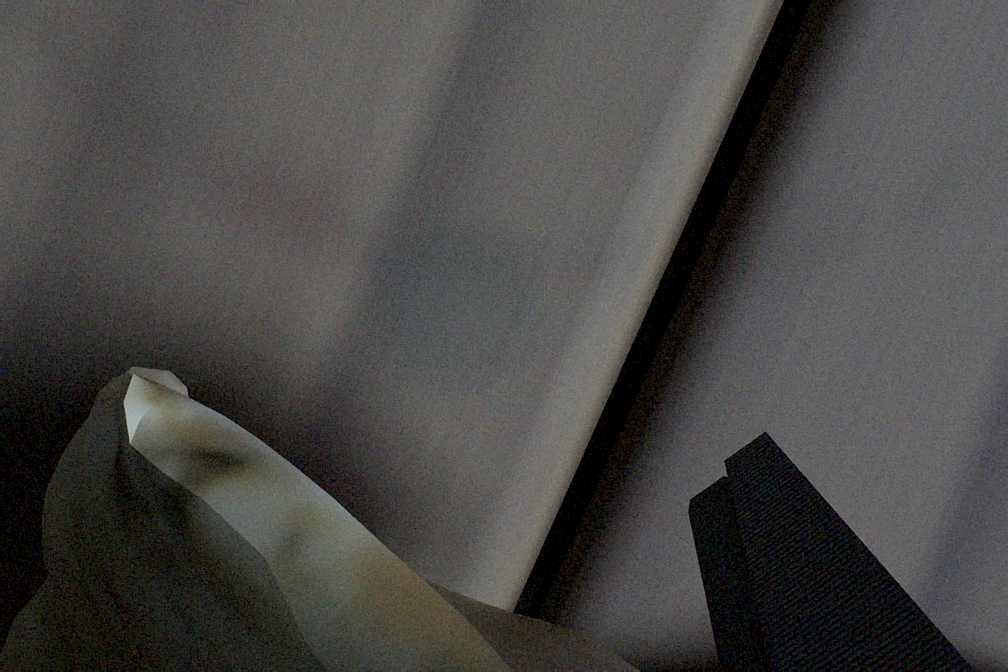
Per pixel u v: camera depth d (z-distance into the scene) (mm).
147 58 95
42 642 88
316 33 94
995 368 93
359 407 96
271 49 95
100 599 69
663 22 93
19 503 98
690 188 96
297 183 95
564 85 94
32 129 96
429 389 96
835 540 57
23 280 97
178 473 57
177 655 63
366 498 97
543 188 94
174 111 95
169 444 58
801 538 59
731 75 94
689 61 93
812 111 93
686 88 94
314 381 96
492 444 96
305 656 53
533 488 96
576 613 97
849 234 93
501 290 95
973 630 95
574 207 94
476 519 96
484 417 96
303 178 95
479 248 95
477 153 94
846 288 94
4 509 98
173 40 95
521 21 94
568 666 62
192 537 56
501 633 62
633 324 97
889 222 93
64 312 97
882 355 94
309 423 96
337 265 95
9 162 96
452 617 51
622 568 96
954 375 94
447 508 96
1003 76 92
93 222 96
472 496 96
